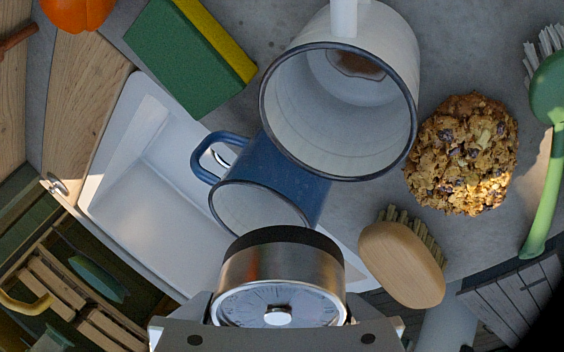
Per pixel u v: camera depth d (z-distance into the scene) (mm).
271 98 203
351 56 233
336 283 147
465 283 943
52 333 705
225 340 115
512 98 181
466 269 278
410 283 261
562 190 176
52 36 412
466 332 1067
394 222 260
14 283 1271
